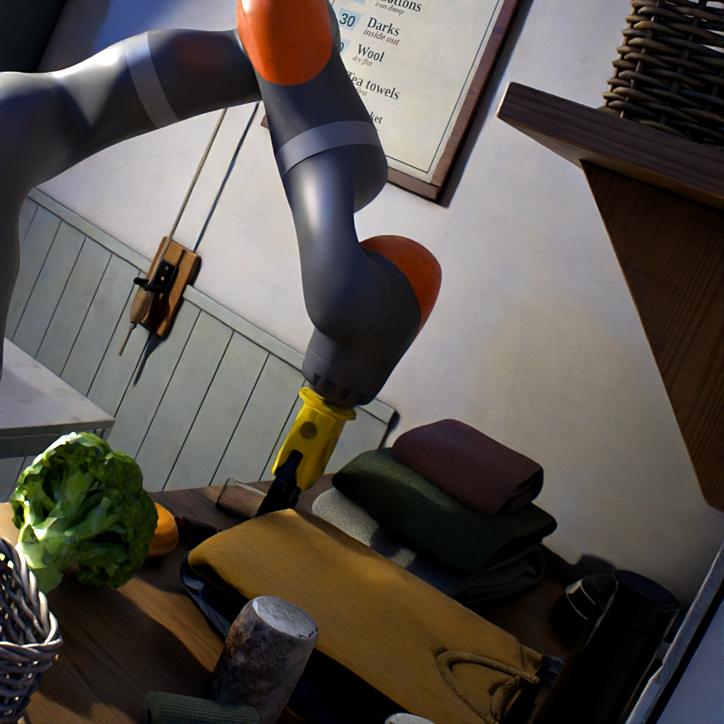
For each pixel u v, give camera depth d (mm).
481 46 1654
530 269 1499
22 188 1316
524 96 601
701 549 1219
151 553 932
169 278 1909
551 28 1590
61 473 864
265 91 1241
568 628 1118
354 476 1156
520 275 1506
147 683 735
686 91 595
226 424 1757
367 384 1096
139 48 1320
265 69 1234
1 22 2265
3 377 1423
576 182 1492
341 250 1088
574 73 1543
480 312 1530
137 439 1872
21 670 585
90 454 832
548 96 591
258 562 900
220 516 1124
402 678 780
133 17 2219
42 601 650
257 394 1736
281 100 1221
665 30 610
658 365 584
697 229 592
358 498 1142
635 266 611
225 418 1762
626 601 728
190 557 870
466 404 1498
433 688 784
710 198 533
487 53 1630
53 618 635
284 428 1681
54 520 804
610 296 1408
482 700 795
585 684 725
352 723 756
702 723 387
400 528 1095
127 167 2101
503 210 1555
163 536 946
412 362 1577
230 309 1833
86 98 1371
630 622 720
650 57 613
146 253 2001
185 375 1846
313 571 939
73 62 2304
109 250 2059
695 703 392
